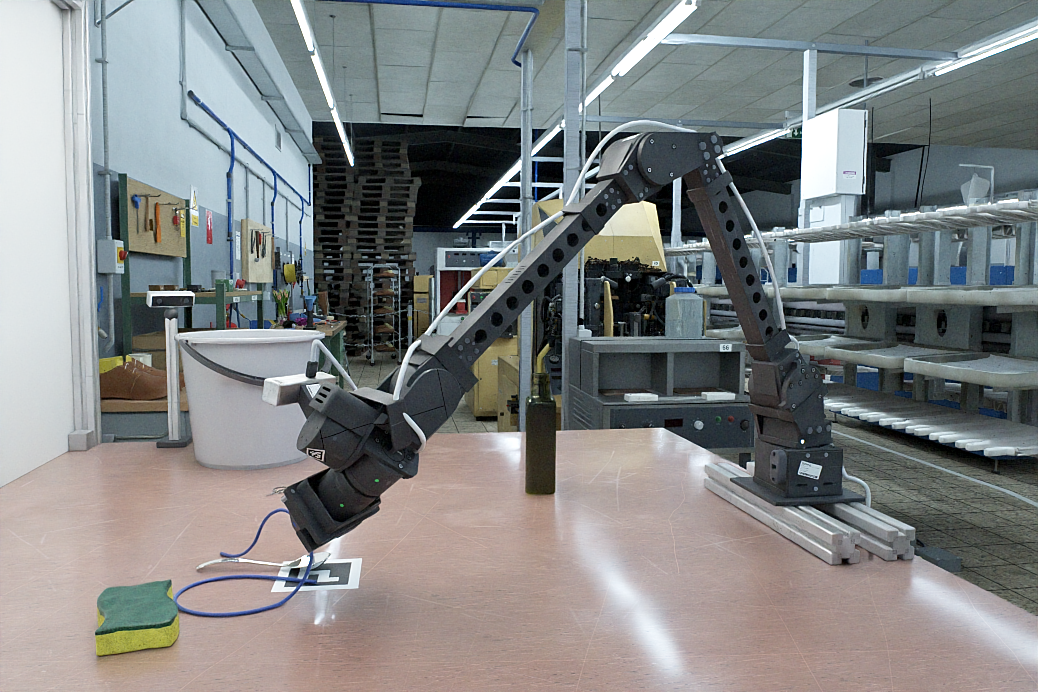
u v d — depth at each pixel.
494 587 0.862
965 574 3.318
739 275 1.018
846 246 4.631
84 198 1.545
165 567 0.912
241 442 1.385
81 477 1.332
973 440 2.830
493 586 0.864
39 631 0.738
